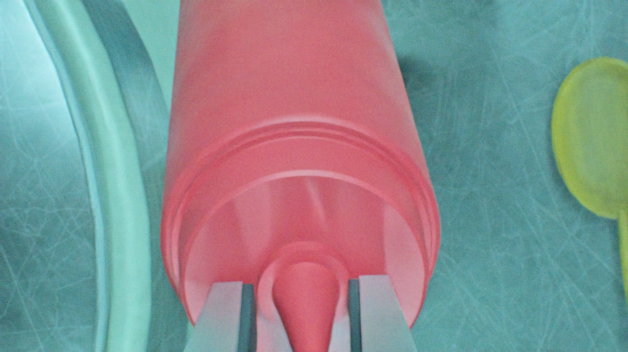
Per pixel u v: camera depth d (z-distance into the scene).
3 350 0.564
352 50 0.337
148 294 0.579
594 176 0.758
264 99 0.306
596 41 0.762
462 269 0.787
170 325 0.596
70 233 0.561
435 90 0.787
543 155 0.772
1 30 0.565
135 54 0.599
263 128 0.298
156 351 0.587
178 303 0.600
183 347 0.612
